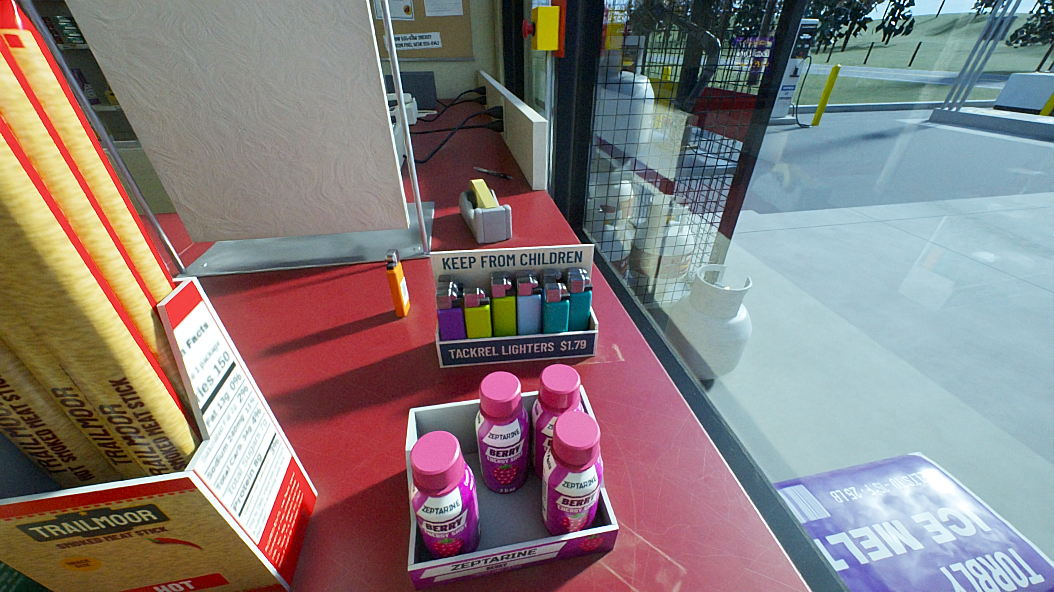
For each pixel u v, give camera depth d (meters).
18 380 0.154
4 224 0.115
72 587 0.184
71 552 0.170
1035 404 1.493
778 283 2.246
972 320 1.945
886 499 0.799
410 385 0.358
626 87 1.394
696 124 1.885
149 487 0.157
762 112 1.428
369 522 0.256
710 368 1.488
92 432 0.170
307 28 0.421
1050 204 3.338
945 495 0.803
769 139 5.603
